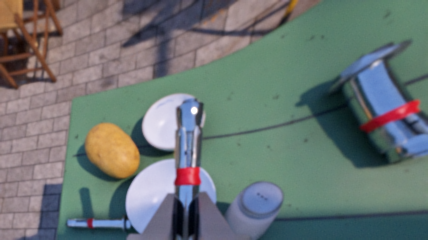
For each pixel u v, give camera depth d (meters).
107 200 0.441
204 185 0.345
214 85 0.414
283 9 1.157
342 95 0.355
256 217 0.268
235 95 0.399
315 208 0.333
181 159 0.164
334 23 0.379
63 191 0.479
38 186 1.443
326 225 0.326
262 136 0.372
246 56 0.406
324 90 0.362
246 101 0.391
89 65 1.489
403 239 0.311
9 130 1.623
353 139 0.340
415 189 0.318
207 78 0.421
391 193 0.321
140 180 0.370
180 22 1.319
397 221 0.314
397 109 0.320
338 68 0.364
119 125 0.464
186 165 0.166
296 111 0.365
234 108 0.395
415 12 0.358
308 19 0.389
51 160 1.448
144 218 0.385
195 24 1.286
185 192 0.166
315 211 0.332
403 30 0.357
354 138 0.340
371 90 0.329
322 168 0.341
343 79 0.337
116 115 0.471
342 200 0.328
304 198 0.339
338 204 0.328
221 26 1.236
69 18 1.607
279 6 1.165
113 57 1.436
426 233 0.309
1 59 1.497
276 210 0.255
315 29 0.384
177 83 0.439
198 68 0.430
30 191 1.457
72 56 1.551
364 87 0.332
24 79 1.666
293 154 0.354
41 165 1.467
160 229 0.138
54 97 1.540
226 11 1.241
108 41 1.470
